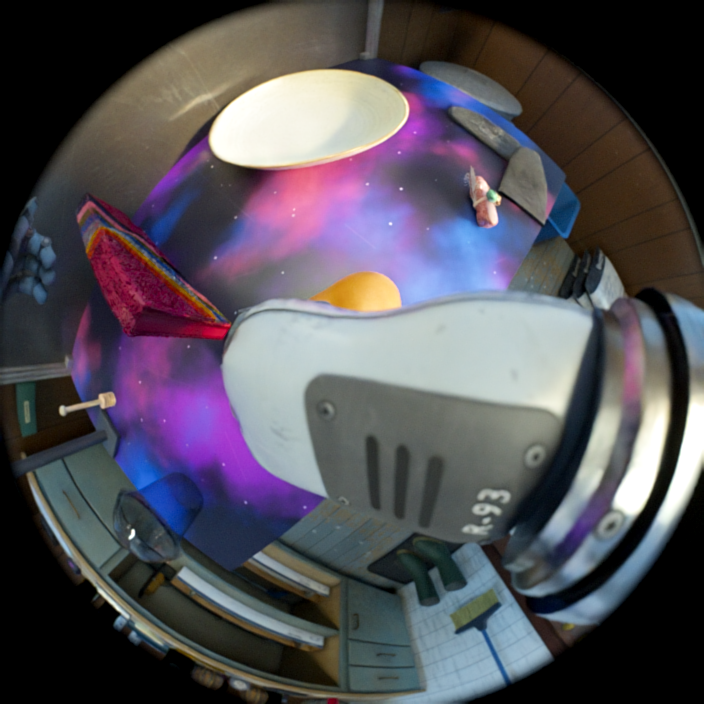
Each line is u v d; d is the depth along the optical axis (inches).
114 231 4.32
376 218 9.02
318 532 39.88
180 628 11.31
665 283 15.51
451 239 9.12
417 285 9.15
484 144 8.98
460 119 8.57
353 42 6.18
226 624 19.69
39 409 8.24
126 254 4.31
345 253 9.04
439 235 9.11
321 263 9.03
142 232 8.19
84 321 8.64
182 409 9.05
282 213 8.91
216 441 9.14
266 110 8.10
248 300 9.00
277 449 2.08
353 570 40.47
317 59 7.10
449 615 23.18
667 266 12.91
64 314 6.72
